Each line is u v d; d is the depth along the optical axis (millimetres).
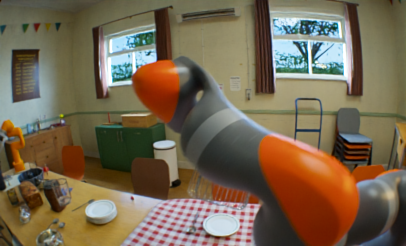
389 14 1836
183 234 827
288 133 2728
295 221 210
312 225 195
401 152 1046
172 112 452
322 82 2452
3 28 1628
